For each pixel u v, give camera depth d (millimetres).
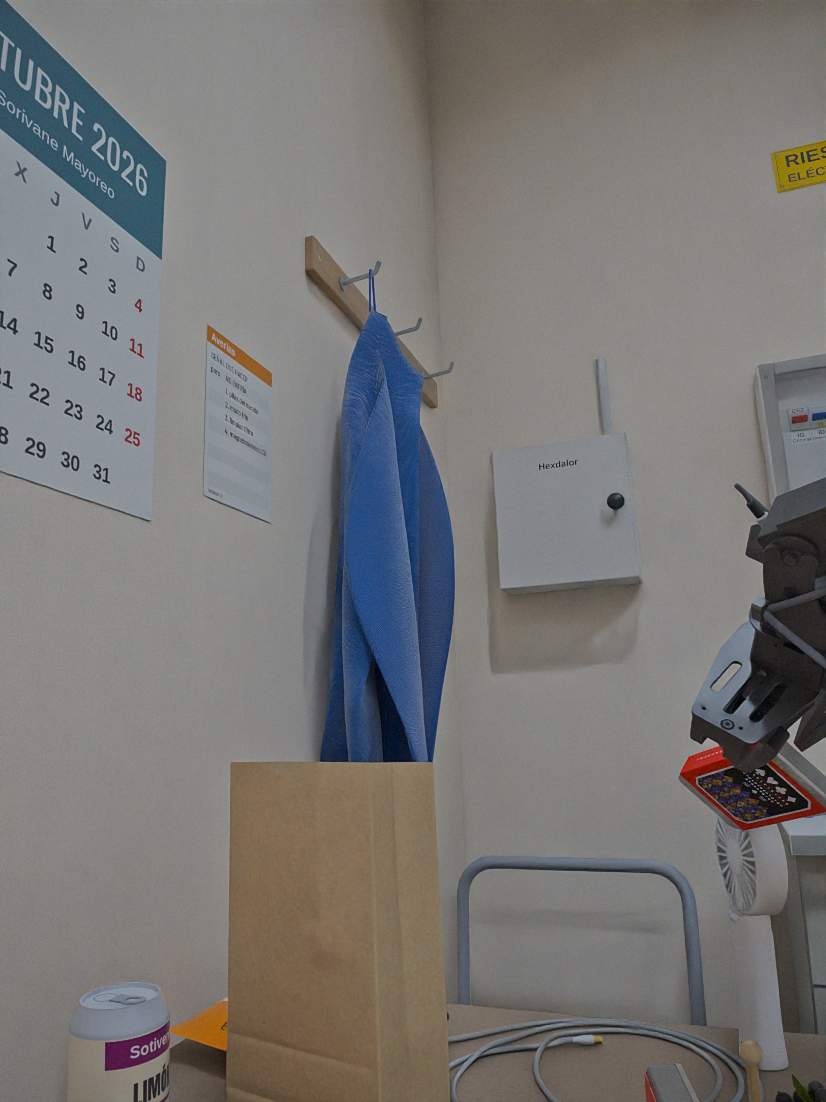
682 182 1705
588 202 1778
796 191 1610
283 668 983
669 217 1701
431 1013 540
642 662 1553
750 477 1542
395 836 552
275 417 1033
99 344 721
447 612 1050
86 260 715
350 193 1384
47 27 694
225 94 994
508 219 1846
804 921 1108
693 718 476
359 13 1539
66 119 707
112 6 788
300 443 1094
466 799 1630
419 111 1892
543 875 1546
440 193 1929
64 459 664
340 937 507
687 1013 1409
